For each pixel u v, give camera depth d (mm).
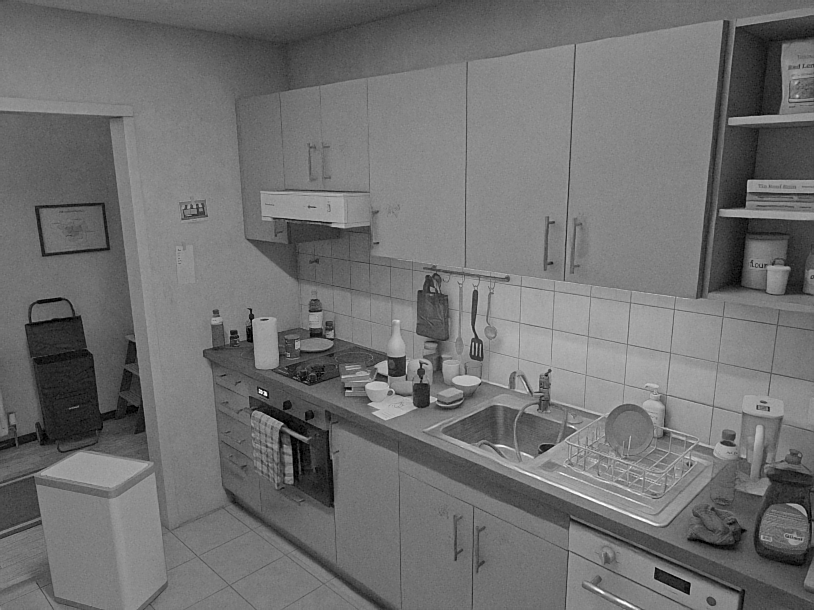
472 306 2515
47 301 4063
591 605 1722
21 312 4036
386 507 2333
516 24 2237
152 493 2579
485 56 2355
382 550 2398
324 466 2543
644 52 1615
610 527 1602
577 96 1768
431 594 2231
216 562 2878
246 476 3115
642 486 1693
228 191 3103
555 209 1881
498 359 2552
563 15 2103
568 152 1818
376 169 2413
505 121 1954
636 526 1561
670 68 1576
